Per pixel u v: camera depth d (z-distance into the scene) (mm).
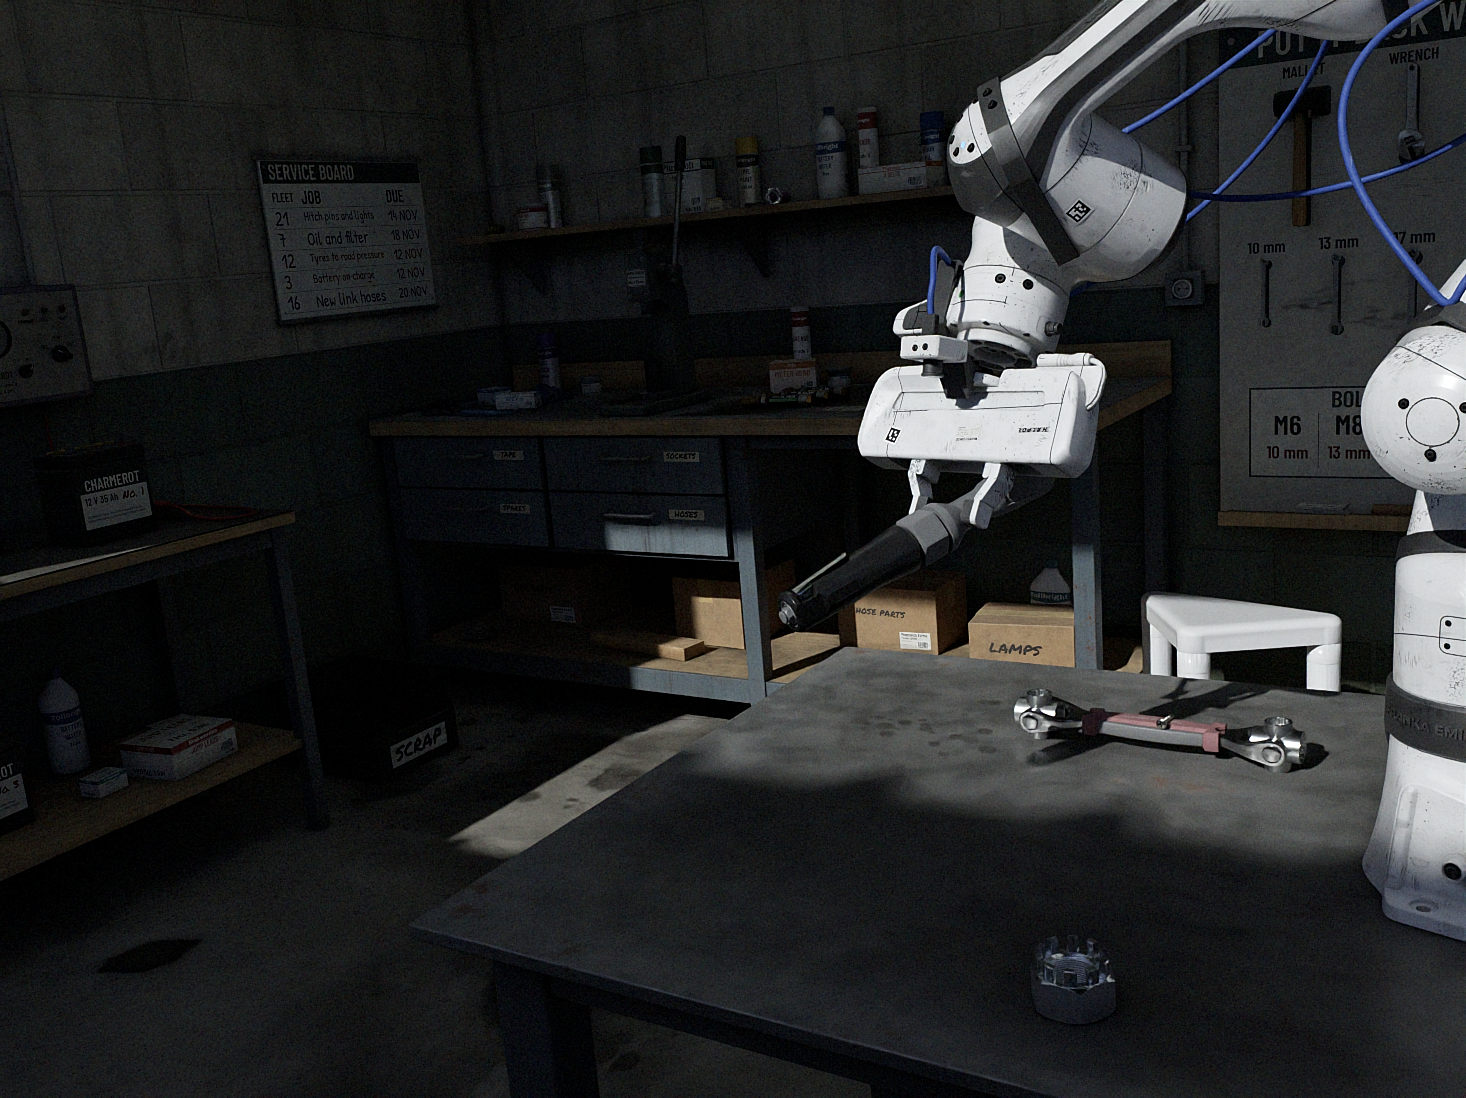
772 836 1086
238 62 3639
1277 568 3434
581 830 1129
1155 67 3315
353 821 3352
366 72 4021
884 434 1074
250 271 3700
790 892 989
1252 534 3445
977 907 943
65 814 2909
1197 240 3354
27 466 3189
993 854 1021
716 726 3804
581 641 4070
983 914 933
